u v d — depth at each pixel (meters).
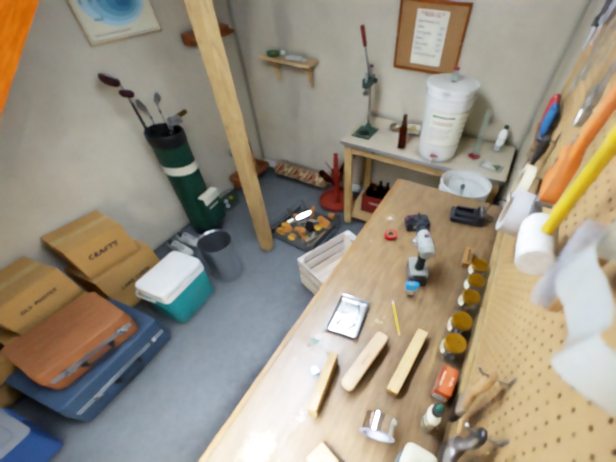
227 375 1.926
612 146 0.354
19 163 1.710
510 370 0.524
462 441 0.503
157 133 2.174
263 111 3.038
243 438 0.882
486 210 1.518
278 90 2.804
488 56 1.987
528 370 0.447
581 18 1.718
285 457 0.853
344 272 1.301
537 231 0.468
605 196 0.421
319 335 1.104
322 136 2.944
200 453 1.647
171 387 1.870
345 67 2.410
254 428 0.900
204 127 2.646
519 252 0.464
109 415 1.763
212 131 2.734
